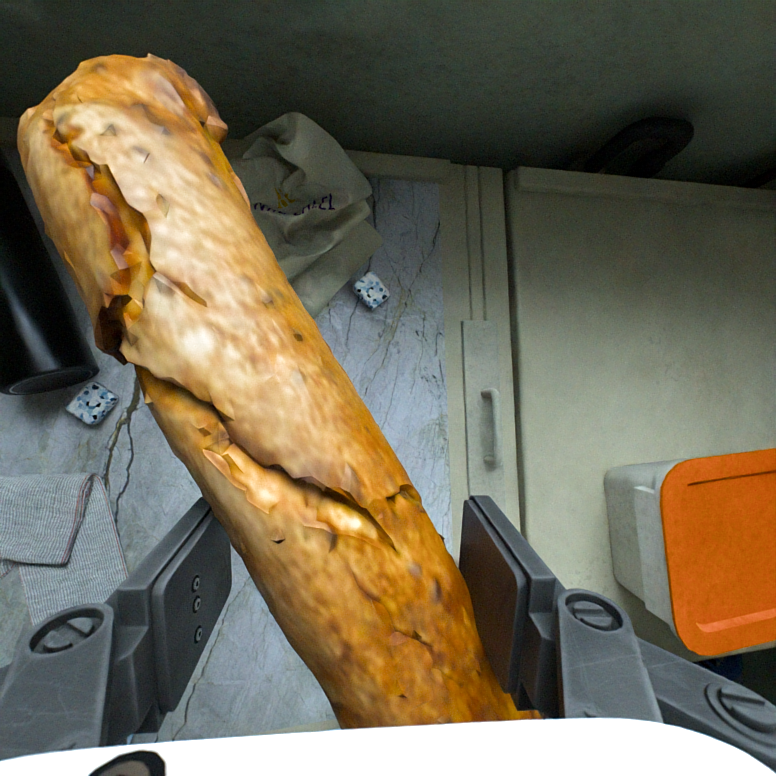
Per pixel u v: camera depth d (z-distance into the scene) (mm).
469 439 428
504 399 446
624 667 56
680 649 470
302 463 78
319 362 91
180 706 365
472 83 409
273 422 78
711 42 370
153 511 370
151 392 83
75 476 346
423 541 93
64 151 79
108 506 361
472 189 453
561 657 58
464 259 446
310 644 84
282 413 79
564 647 60
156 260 75
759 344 519
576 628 64
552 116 459
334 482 80
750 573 379
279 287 93
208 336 77
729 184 617
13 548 335
